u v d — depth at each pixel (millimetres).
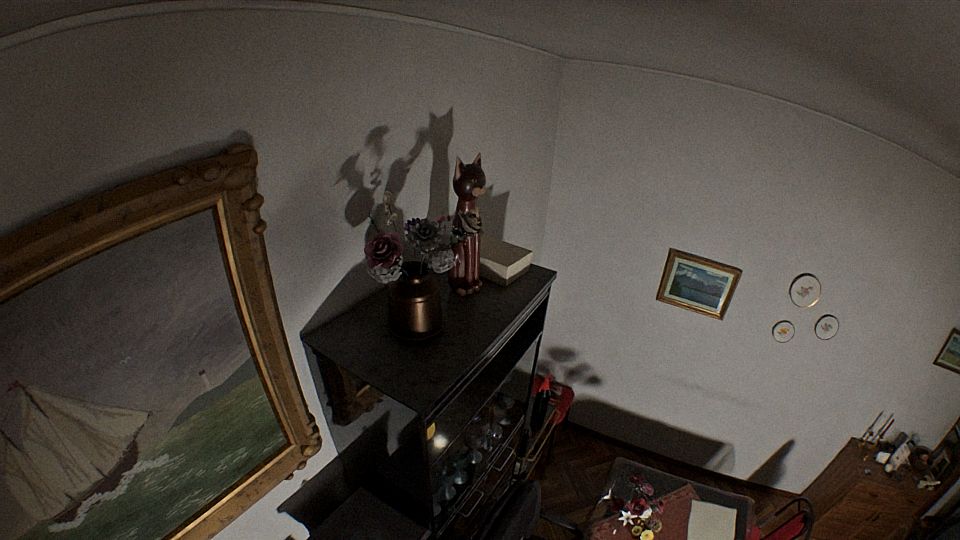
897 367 1398
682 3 488
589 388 2777
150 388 545
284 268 839
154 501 545
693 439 2446
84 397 403
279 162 745
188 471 641
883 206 1270
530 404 2659
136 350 510
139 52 389
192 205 554
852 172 1336
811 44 434
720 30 589
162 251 532
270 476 867
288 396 877
